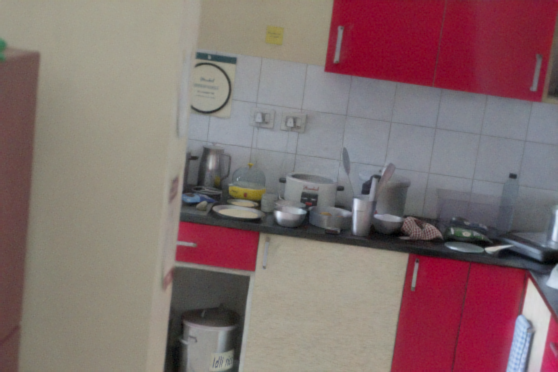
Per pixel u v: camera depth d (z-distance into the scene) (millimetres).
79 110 1910
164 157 1925
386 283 4321
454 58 4388
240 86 4765
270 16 4697
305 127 4800
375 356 4393
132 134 1917
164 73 1891
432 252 4265
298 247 4296
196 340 4496
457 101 4755
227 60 4734
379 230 4420
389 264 4302
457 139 4794
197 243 4303
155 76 1892
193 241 4302
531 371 3942
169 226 2060
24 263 1902
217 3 4690
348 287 4329
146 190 1940
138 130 1915
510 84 4406
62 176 1938
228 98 4766
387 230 4404
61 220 1957
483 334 4359
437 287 4319
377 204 4595
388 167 4325
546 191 4838
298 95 4768
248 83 4761
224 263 4319
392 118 4780
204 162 4735
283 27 4706
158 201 1944
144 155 1926
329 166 4838
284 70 4744
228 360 4569
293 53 4731
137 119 1911
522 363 4000
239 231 4287
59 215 1955
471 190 4846
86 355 2016
